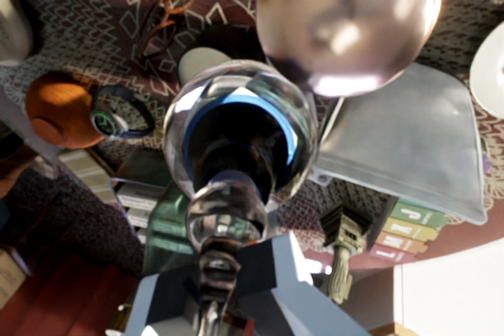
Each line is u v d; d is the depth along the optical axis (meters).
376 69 0.103
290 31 0.101
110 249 2.758
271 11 0.101
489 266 0.865
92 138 0.509
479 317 0.751
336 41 0.097
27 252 2.182
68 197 2.351
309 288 0.068
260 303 0.074
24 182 2.383
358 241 0.466
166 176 0.485
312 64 0.106
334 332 0.058
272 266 0.077
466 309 0.748
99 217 2.425
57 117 0.467
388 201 0.452
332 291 0.416
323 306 0.063
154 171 0.494
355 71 0.104
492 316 0.769
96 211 2.375
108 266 3.029
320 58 0.103
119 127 0.413
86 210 2.408
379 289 0.741
